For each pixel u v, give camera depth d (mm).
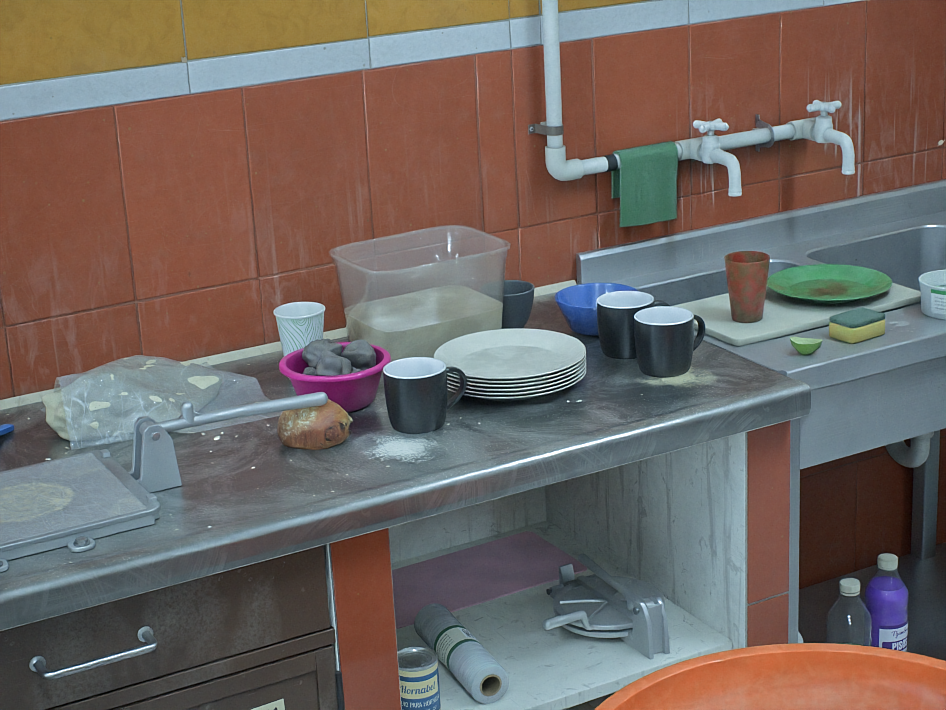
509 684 2726
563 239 3168
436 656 2626
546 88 3032
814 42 3326
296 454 2497
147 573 2201
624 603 2859
